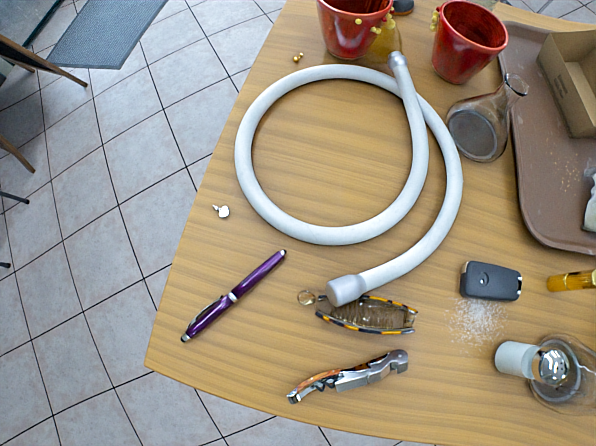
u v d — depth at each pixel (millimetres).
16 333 987
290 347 305
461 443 271
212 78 1267
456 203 319
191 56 1306
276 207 327
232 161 356
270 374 298
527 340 298
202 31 1351
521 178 327
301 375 297
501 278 300
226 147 361
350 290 279
